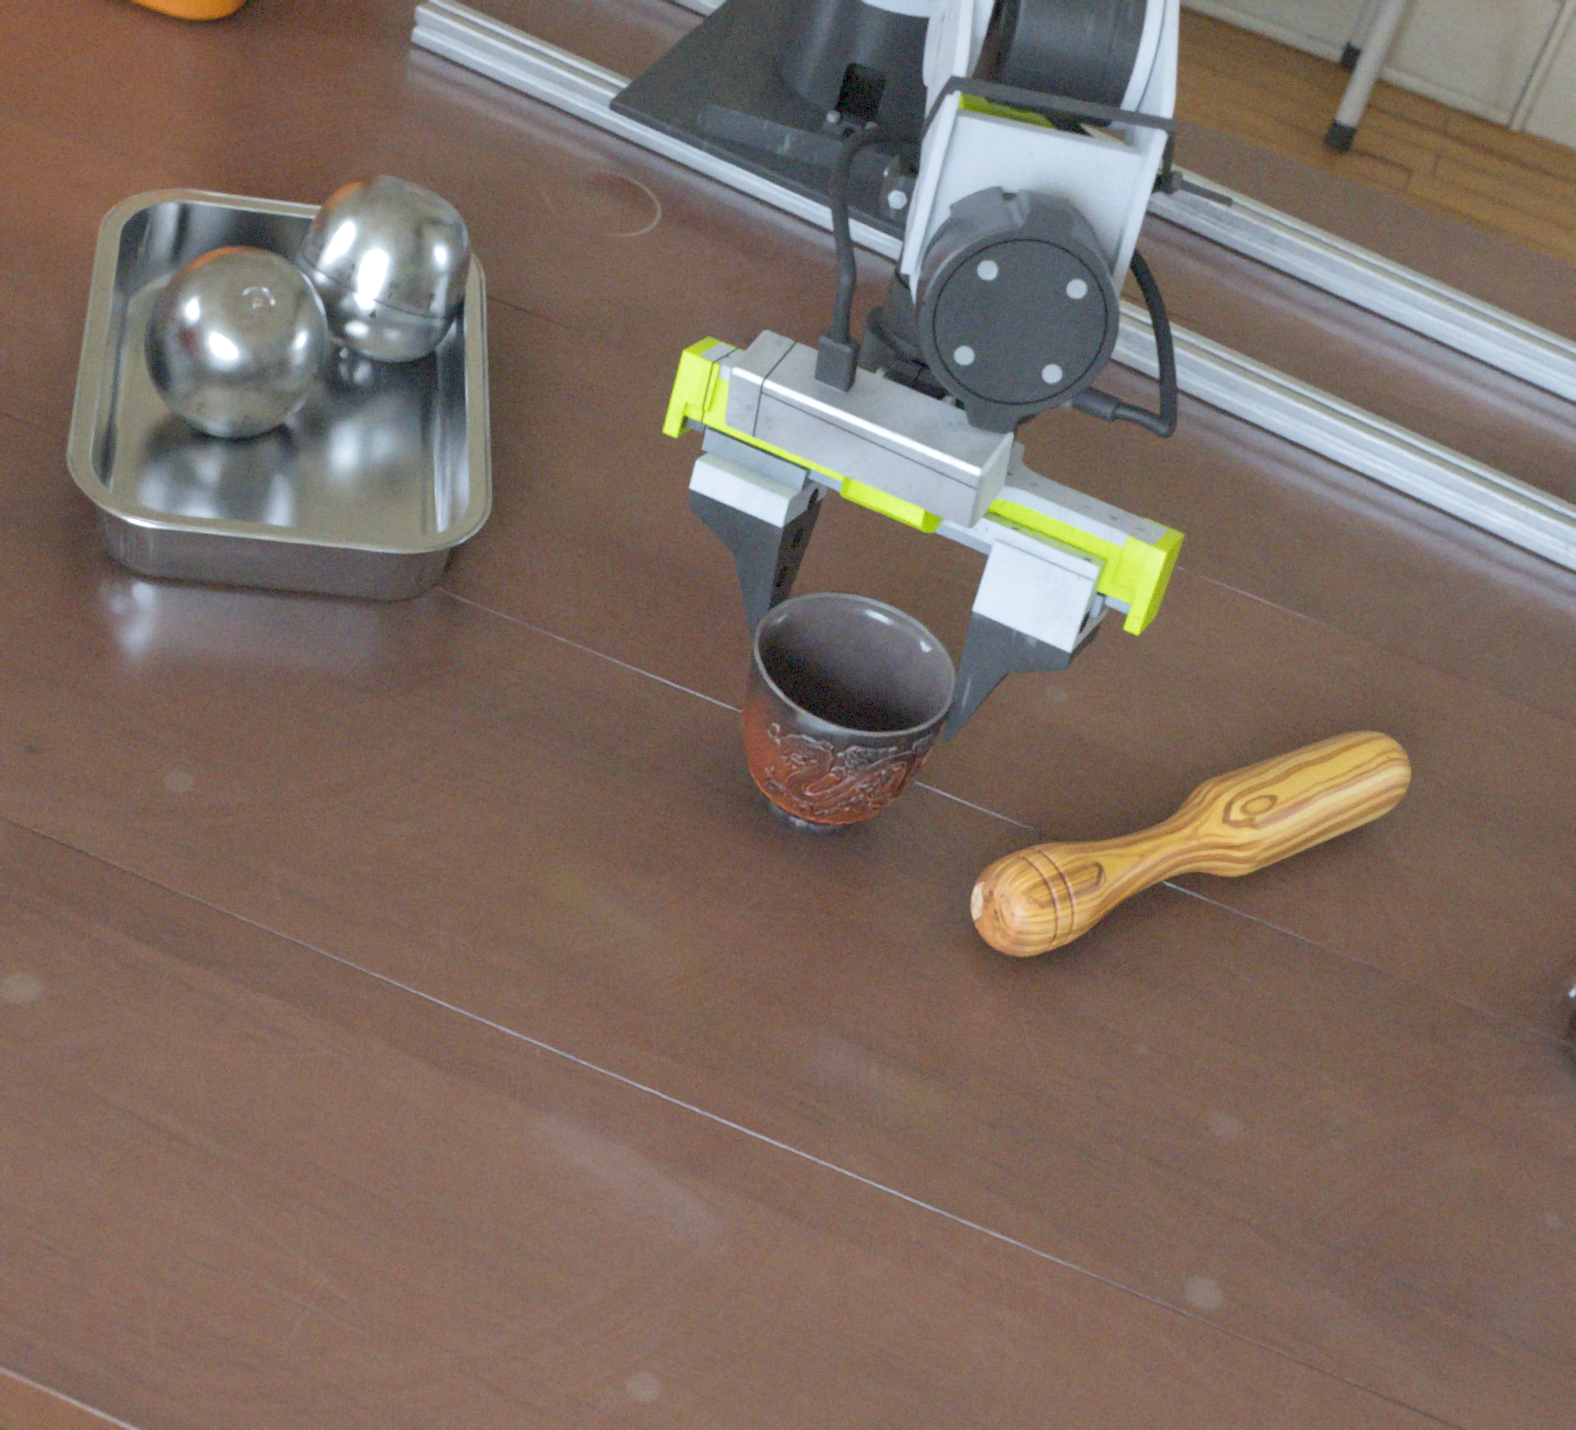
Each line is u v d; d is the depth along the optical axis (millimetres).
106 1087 874
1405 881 1079
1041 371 863
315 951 933
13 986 894
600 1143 901
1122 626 1155
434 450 1139
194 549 1035
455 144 1308
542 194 1294
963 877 1027
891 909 1007
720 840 1013
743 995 961
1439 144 3161
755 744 997
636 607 1096
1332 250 1376
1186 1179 944
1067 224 840
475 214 1270
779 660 1024
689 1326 857
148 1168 855
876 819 1039
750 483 980
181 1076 883
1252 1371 891
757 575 999
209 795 974
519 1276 857
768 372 885
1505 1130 994
